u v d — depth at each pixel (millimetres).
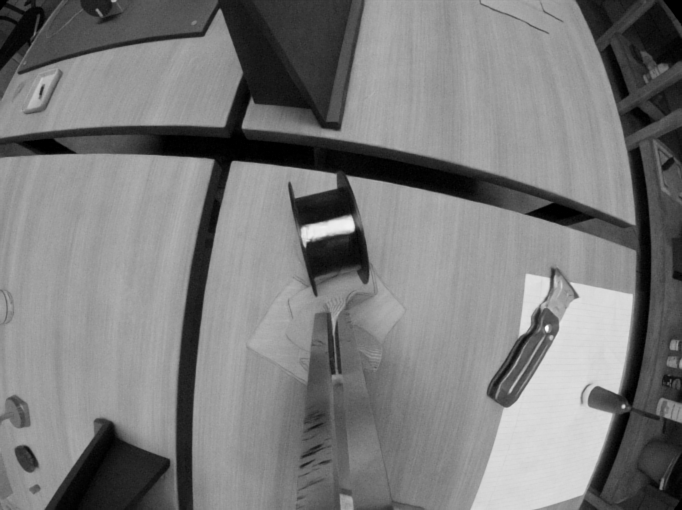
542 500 278
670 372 864
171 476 267
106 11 278
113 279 285
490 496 278
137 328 282
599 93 340
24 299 274
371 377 288
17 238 281
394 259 299
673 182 915
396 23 328
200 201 296
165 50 313
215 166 308
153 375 278
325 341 131
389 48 323
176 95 306
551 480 281
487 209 308
